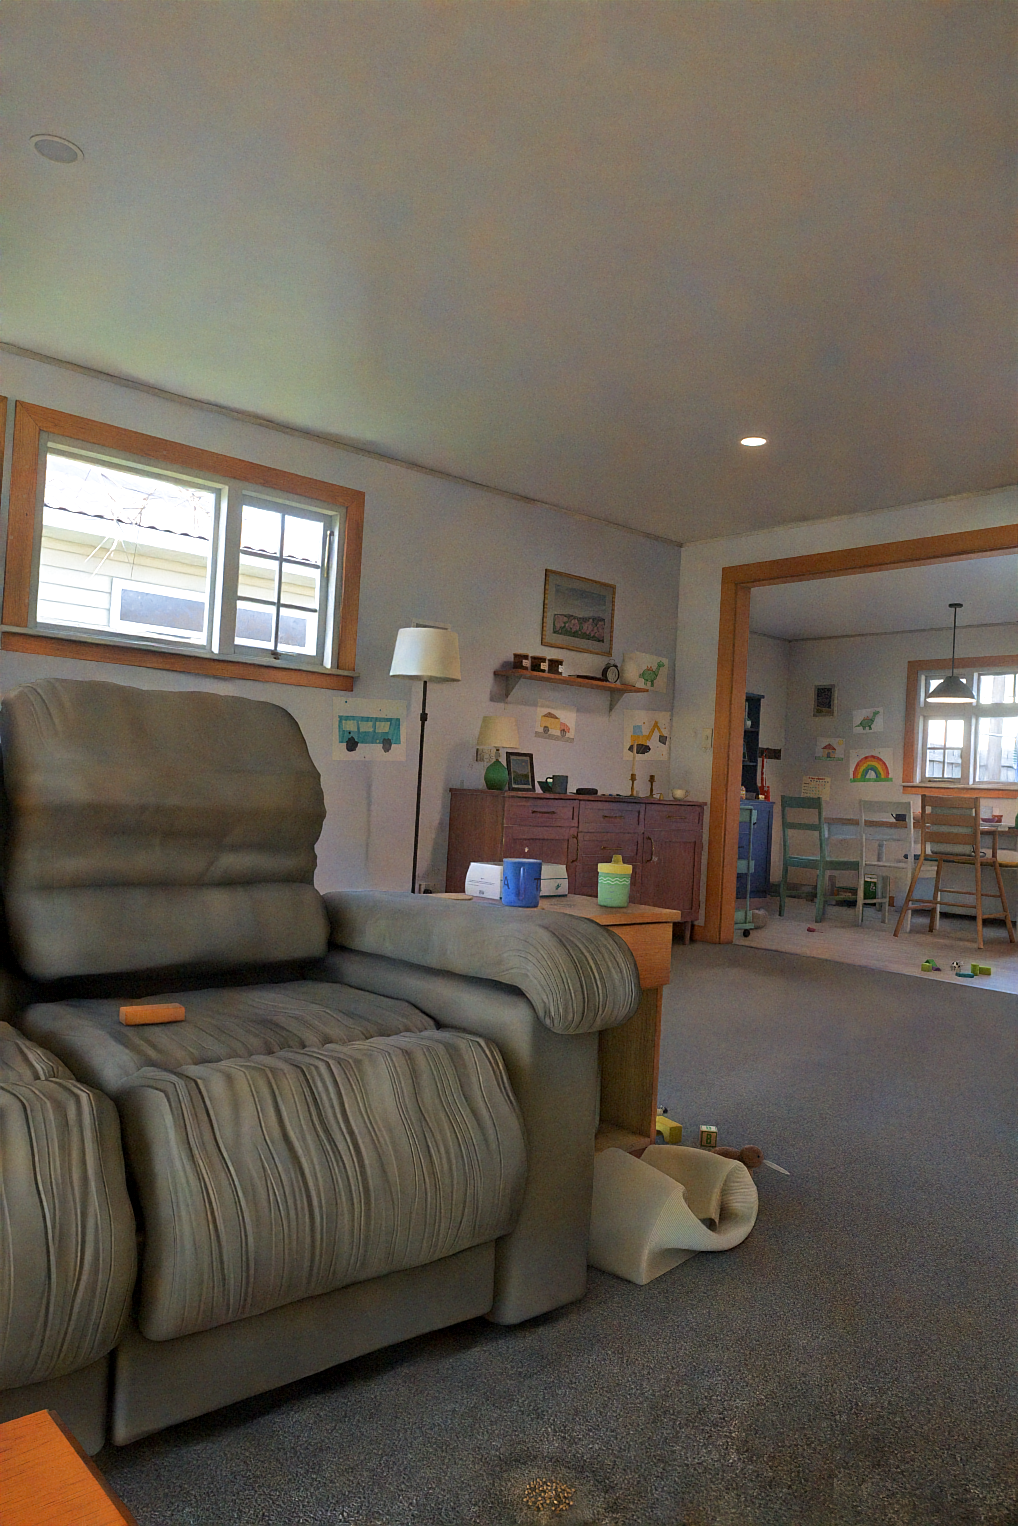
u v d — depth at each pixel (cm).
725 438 473.2
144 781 170.7
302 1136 133.1
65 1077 131.4
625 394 427.8
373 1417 143.2
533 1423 143.8
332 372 422.0
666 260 320.2
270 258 332.6
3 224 321.9
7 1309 107.5
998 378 393.6
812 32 223.8
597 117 255.0
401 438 497.4
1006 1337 175.2
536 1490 129.9
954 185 275.0
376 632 526.1
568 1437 141.1
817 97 243.9
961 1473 138.7
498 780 543.3
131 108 262.1
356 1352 144.2
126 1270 115.6
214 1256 122.1
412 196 293.2
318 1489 128.3
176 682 460.3
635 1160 203.6
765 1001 457.5
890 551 563.9
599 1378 155.6
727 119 253.2
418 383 428.3
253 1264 125.5
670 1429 144.2
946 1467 139.7
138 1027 149.0
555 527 602.9
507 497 579.2
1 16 233.2
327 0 222.3
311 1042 153.8
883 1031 409.6
